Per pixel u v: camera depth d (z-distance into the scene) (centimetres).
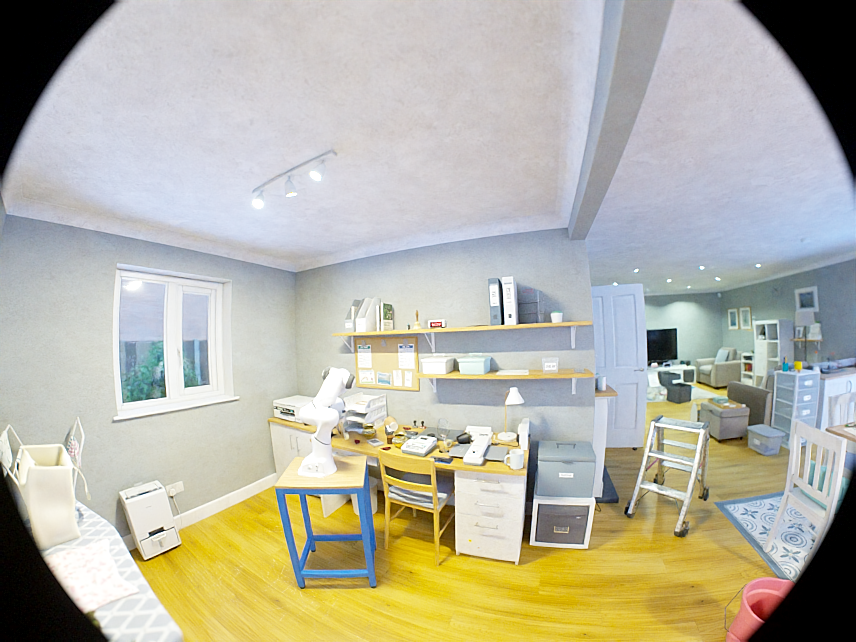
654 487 153.9
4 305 61.5
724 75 47.8
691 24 36.5
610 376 295.6
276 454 243.6
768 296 346.0
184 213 141.6
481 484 149.4
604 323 300.9
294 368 289.1
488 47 61.6
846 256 156.1
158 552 111.3
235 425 214.7
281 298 277.4
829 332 199.7
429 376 202.6
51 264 88.0
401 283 243.2
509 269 207.6
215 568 118.5
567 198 155.7
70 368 99.1
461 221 204.8
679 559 105.5
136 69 42.8
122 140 67.4
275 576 124.6
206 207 141.2
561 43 56.7
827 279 198.4
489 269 213.6
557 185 146.4
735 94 52.9
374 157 120.0
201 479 174.8
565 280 191.2
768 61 33.7
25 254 71.8
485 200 169.8
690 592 80.0
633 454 261.7
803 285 251.8
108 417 118.5
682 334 565.3
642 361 279.7
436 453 172.9
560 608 99.5
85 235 107.1
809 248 173.5
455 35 57.7
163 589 87.8
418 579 133.4
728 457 194.2
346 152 113.8
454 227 216.1
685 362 554.9
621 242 243.0
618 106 60.4
